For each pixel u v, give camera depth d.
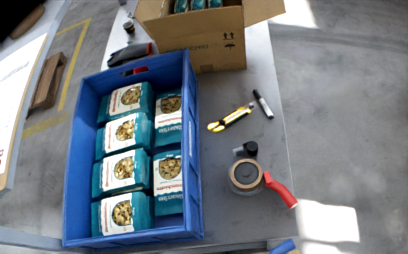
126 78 0.852
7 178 0.306
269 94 1.000
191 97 0.903
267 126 0.991
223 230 0.966
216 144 0.986
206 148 0.985
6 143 0.307
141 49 0.976
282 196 0.927
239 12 0.657
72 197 0.785
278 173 0.979
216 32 0.774
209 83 1.003
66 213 0.751
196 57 0.898
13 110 0.311
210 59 0.922
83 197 0.855
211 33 0.776
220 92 1.000
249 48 1.016
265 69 1.008
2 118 0.311
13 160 0.324
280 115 0.994
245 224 0.968
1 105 0.313
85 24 1.976
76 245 0.744
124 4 1.044
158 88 0.965
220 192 0.974
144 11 0.667
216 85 1.003
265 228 0.967
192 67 0.957
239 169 0.916
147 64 0.806
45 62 1.799
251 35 1.022
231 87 1.002
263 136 0.988
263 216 0.969
